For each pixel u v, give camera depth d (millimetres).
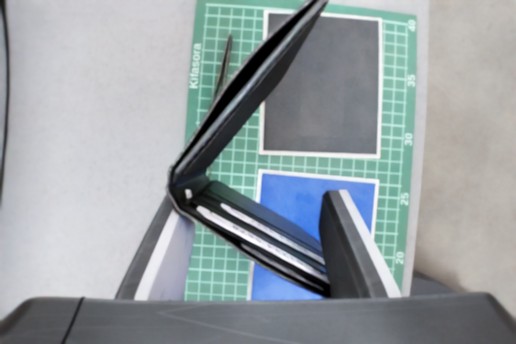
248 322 55
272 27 261
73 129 263
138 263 82
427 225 1042
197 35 262
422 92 270
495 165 1048
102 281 264
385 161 267
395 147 267
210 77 262
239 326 54
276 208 262
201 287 263
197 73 262
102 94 263
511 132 1049
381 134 267
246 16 263
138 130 264
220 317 56
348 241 92
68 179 263
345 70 263
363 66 263
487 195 1048
